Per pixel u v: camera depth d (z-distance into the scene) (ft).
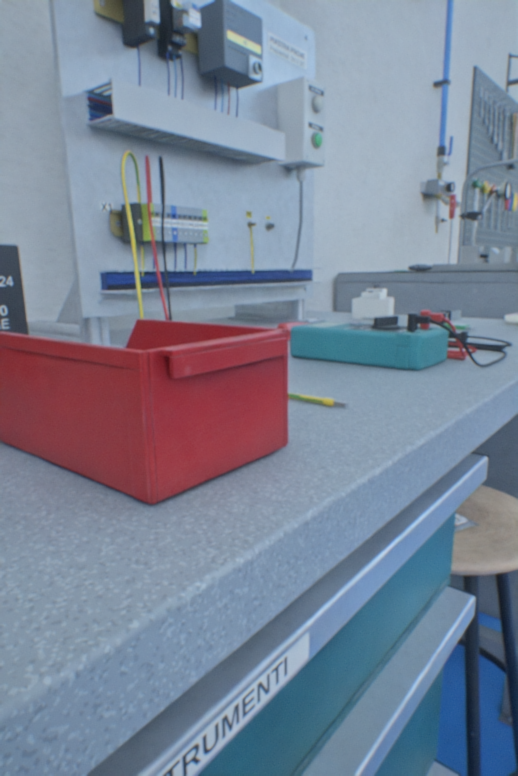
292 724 1.094
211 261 2.860
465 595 1.782
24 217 2.911
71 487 0.889
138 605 0.571
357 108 5.430
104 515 0.785
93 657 0.502
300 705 1.110
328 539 0.836
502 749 3.656
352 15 5.137
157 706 0.578
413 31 6.157
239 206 2.975
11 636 0.525
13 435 1.065
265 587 0.714
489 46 8.154
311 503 0.815
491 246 9.412
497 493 3.161
